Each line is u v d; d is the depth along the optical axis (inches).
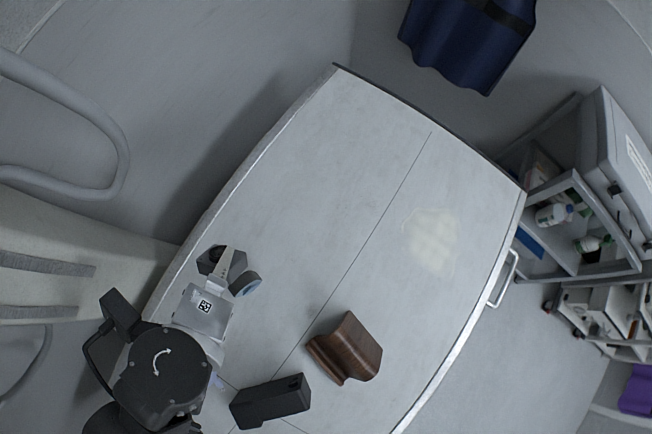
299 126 23.07
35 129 9.40
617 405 28.47
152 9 12.41
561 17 17.00
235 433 17.00
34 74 4.24
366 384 18.29
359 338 17.23
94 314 15.83
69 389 20.70
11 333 10.61
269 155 22.41
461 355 47.08
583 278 29.97
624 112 18.19
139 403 4.36
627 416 21.65
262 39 25.61
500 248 20.76
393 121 23.32
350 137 22.86
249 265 20.36
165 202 28.16
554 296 49.35
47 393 15.96
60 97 6.03
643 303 19.82
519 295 49.74
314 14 30.03
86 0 7.55
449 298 19.83
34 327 13.78
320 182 21.90
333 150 22.55
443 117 50.08
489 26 23.62
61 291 11.55
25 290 8.33
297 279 20.17
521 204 21.63
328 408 17.80
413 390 18.09
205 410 17.41
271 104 37.12
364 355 16.03
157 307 19.33
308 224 21.12
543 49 23.05
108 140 16.30
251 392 16.53
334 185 21.85
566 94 25.45
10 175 7.16
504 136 42.40
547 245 32.63
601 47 15.17
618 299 29.10
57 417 17.89
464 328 19.16
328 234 20.96
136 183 22.08
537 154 36.21
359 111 23.50
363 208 21.44
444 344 18.96
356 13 39.14
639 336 26.97
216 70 23.05
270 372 18.47
